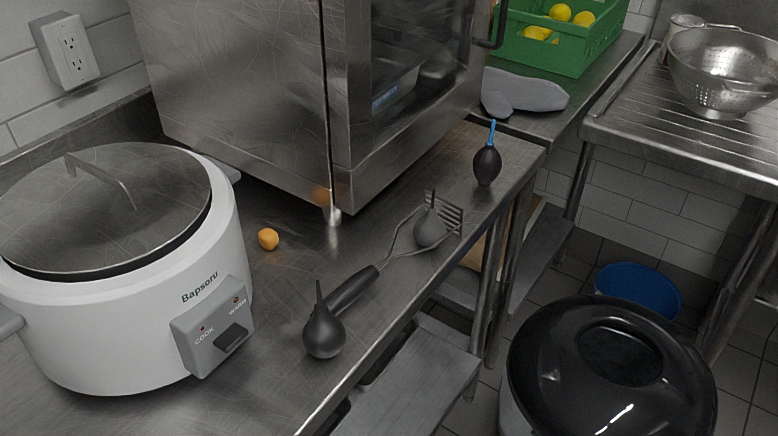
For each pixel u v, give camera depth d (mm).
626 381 1273
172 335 725
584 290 2171
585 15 1613
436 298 1835
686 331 2032
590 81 1461
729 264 1941
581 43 1410
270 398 785
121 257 663
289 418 763
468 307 1775
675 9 1578
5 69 999
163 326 709
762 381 1883
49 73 1054
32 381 801
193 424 755
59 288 652
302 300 914
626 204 2038
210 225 733
